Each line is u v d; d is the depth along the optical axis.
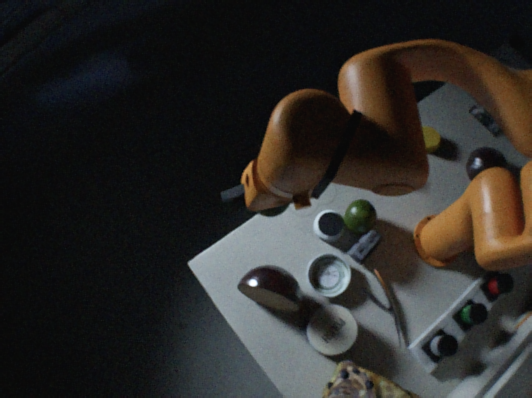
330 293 0.764
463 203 0.612
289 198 0.430
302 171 0.310
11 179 1.846
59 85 2.079
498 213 0.520
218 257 0.805
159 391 1.488
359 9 2.312
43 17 1.629
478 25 2.323
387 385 0.589
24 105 2.031
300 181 0.341
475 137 0.922
